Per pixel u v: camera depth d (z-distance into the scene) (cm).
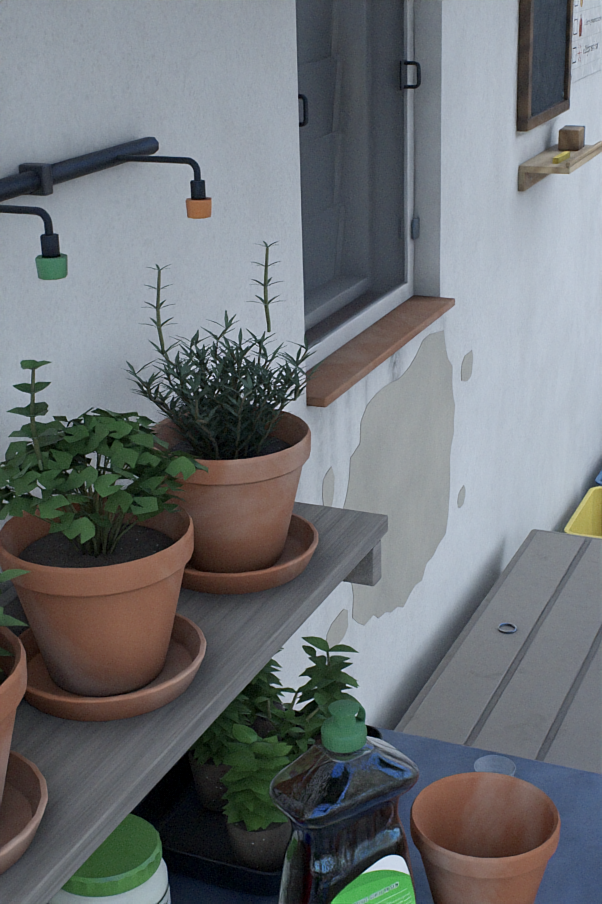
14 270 109.4
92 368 121.7
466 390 227.6
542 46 240.7
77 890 105.4
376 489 193.0
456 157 208.2
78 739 99.7
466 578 241.4
